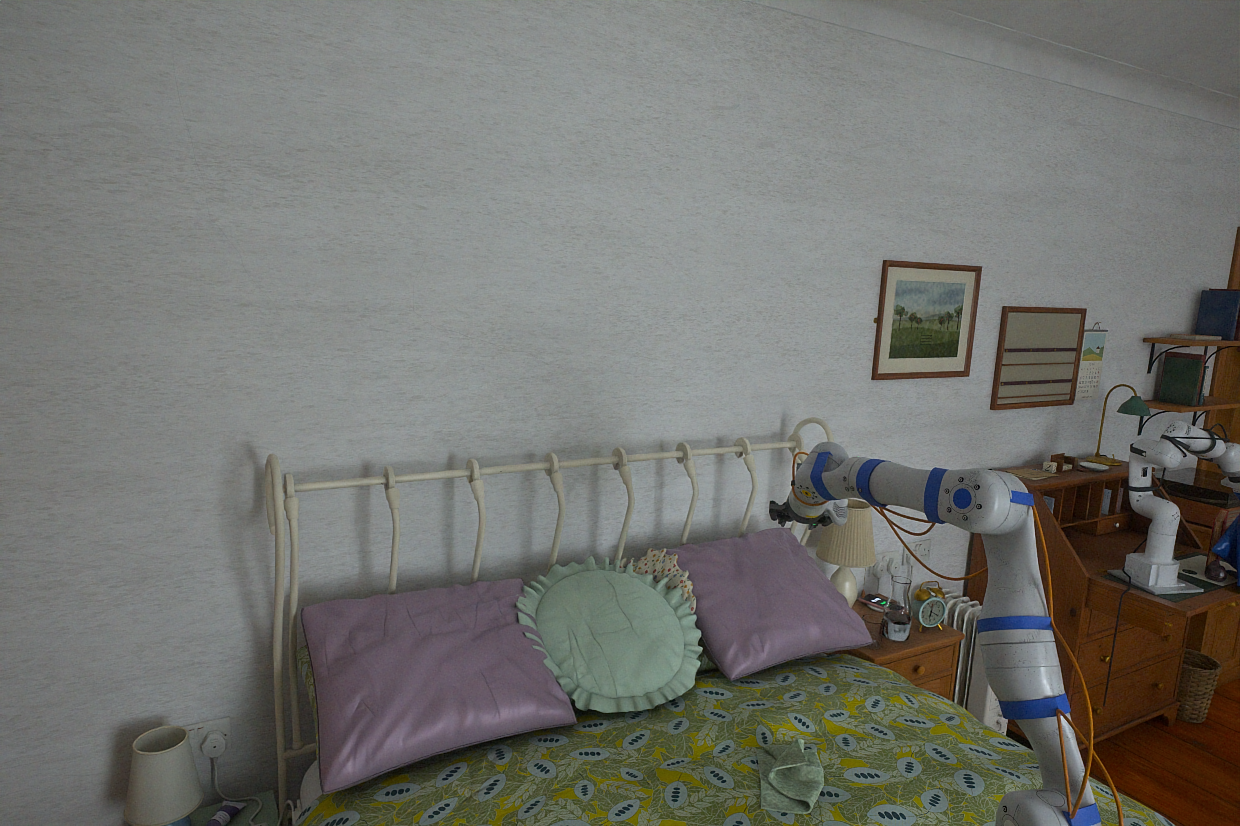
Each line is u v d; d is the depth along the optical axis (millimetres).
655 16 2110
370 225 1846
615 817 1434
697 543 2487
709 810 1459
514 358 2079
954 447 3024
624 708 1760
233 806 1830
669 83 2165
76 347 1607
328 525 1916
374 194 1838
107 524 1687
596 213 2123
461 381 2018
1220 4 2355
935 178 2729
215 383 1743
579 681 1792
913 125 2636
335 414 1879
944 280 2829
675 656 1901
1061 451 3378
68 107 1535
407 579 2038
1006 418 3152
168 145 1625
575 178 2077
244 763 1914
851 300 2633
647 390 2299
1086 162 3125
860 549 2536
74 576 1674
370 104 1801
